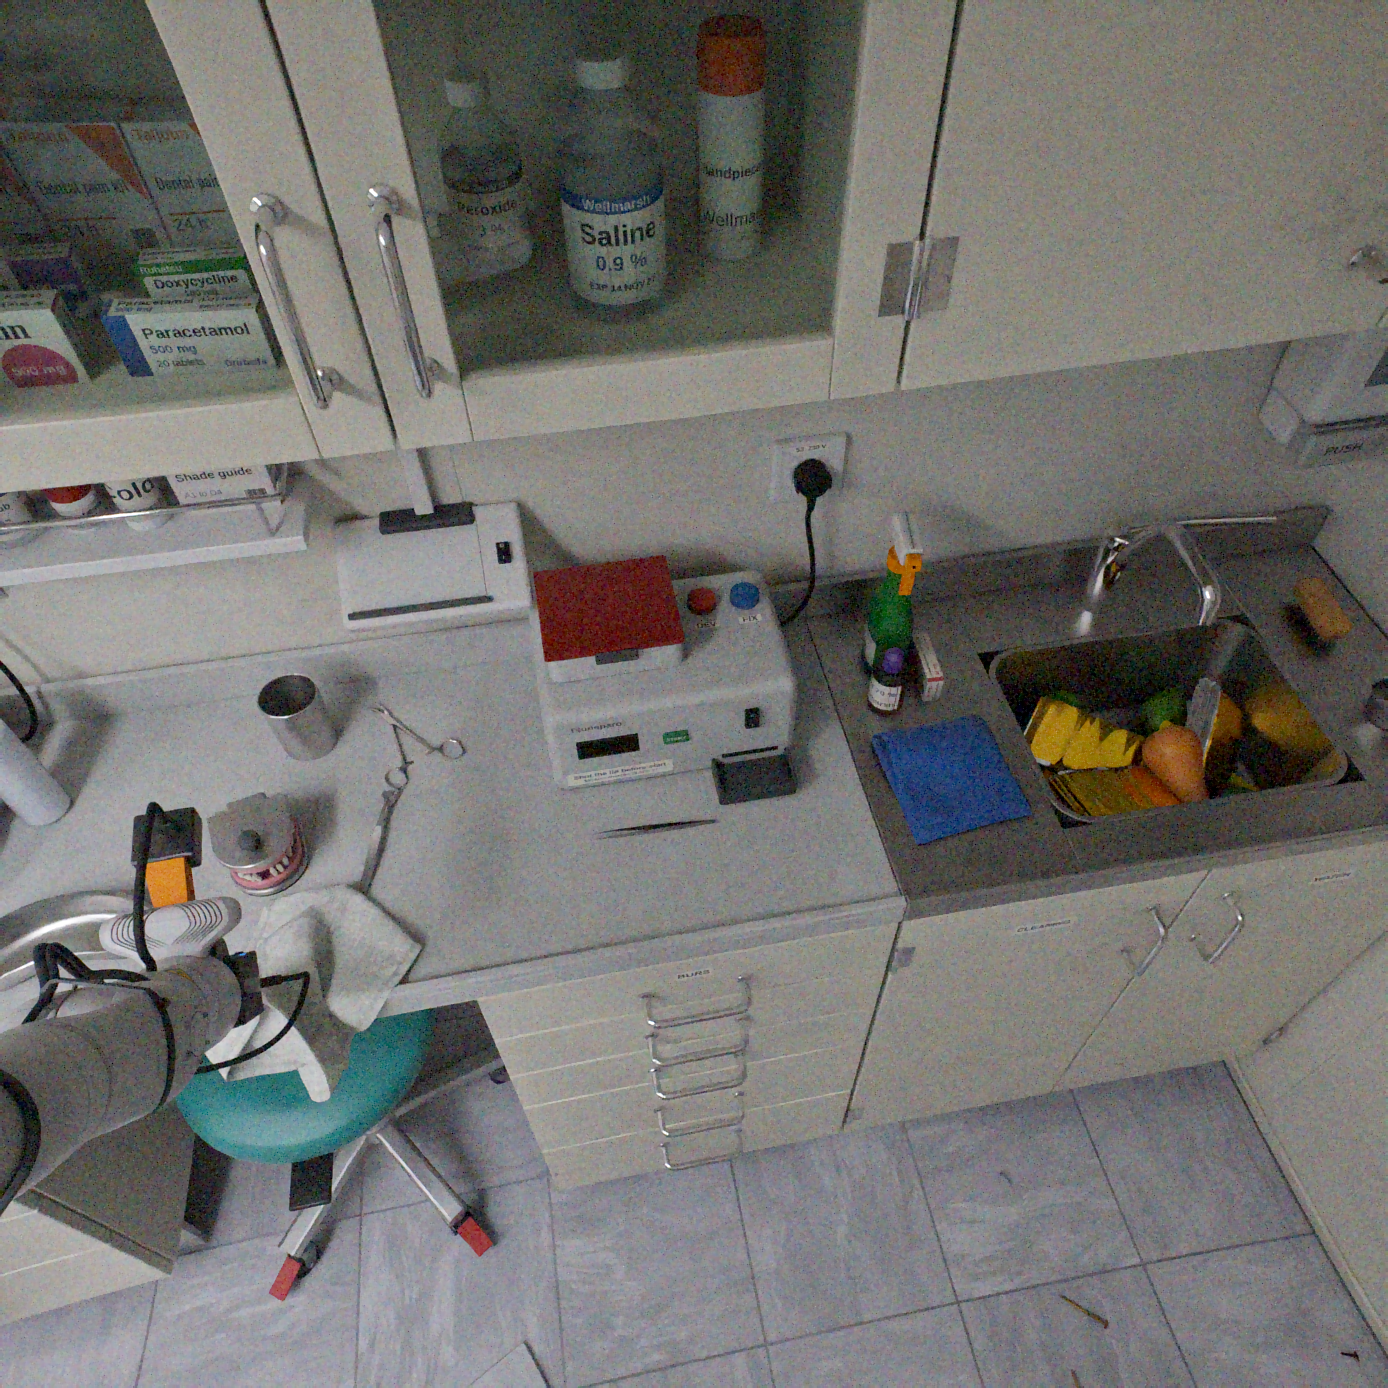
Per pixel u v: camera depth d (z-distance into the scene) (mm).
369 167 595
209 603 1215
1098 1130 1827
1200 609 1159
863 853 1164
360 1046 1407
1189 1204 1754
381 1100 1378
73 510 1020
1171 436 1294
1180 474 1348
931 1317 1653
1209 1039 1689
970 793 1205
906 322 748
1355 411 1187
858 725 1278
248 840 1083
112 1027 563
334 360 679
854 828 1184
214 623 1239
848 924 1124
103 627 1214
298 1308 1669
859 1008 1318
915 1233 1726
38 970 618
